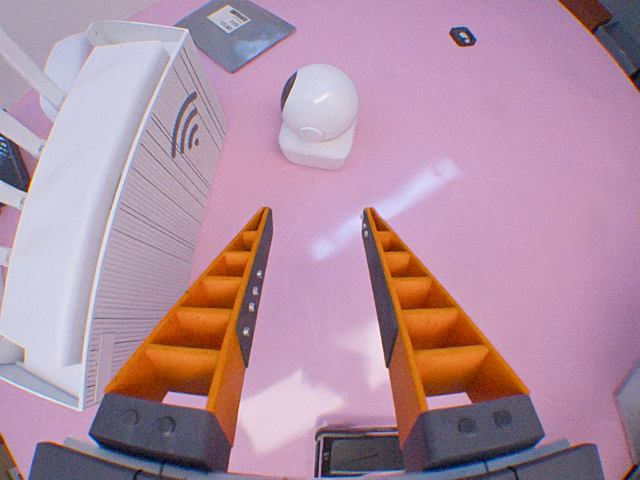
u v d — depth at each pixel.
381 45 0.468
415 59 0.462
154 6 0.502
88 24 0.444
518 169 0.419
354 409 0.348
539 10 0.520
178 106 0.278
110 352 0.219
